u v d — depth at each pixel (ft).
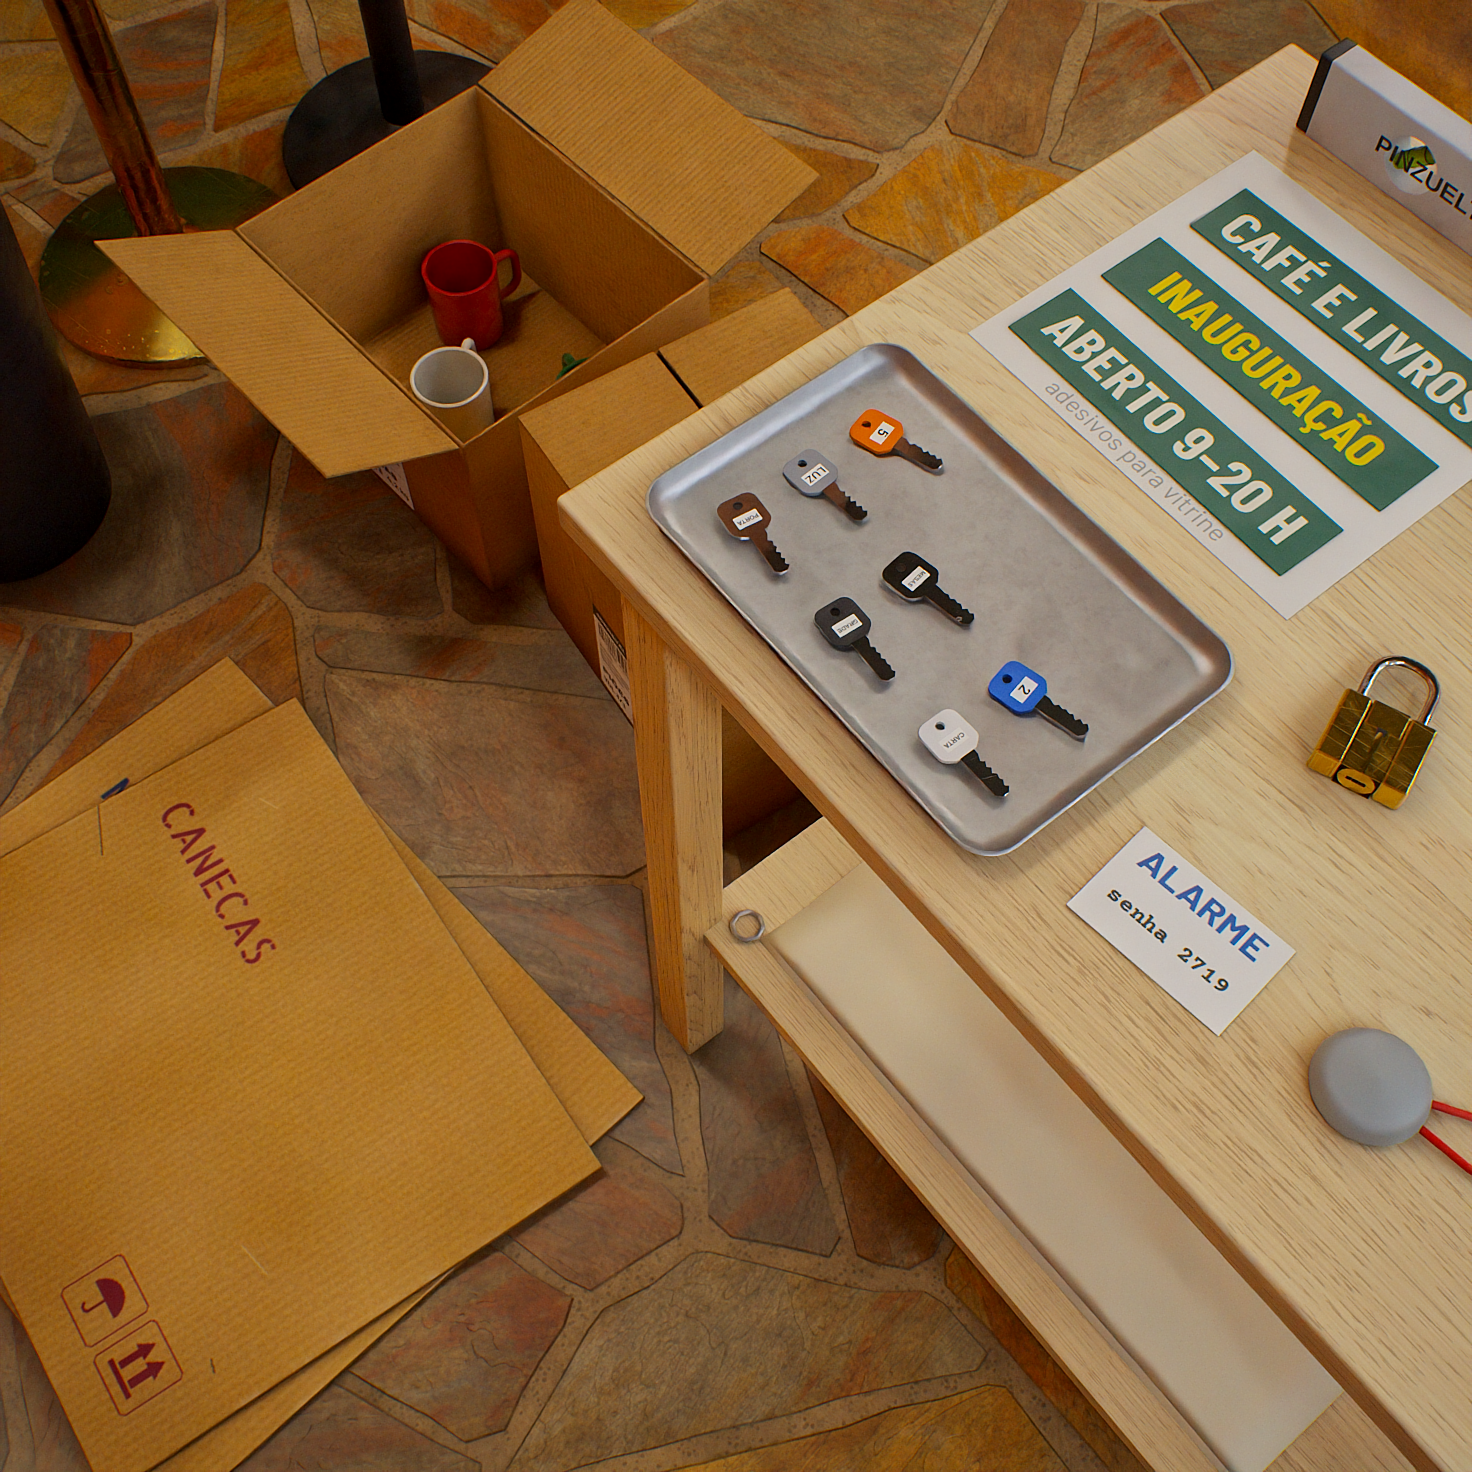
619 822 5.436
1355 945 2.500
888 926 4.362
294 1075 4.989
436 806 5.458
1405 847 2.574
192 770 5.453
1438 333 3.043
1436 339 3.031
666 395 4.973
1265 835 2.582
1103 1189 4.053
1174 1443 3.796
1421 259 3.128
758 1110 5.005
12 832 5.376
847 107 6.945
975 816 2.586
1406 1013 2.452
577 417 4.933
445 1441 4.584
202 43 7.095
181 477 6.056
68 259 6.439
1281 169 3.232
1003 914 2.519
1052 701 2.681
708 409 2.955
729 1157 4.939
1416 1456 2.211
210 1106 4.945
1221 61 7.086
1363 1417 3.824
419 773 5.513
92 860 5.305
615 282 5.957
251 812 5.385
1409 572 2.807
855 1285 4.781
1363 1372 2.223
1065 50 7.121
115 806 5.392
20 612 5.798
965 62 7.084
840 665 2.709
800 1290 4.768
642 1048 5.089
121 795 5.410
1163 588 2.736
